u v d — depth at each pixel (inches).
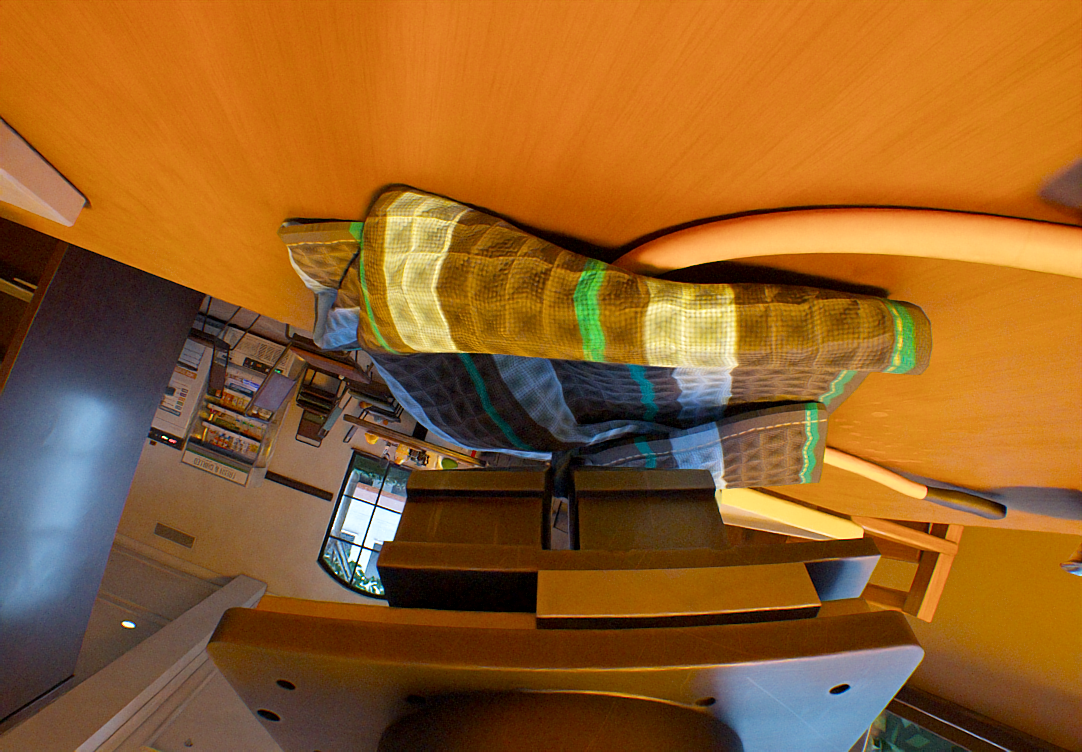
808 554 2.94
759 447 6.60
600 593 2.81
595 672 2.42
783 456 6.72
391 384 6.84
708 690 2.51
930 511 11.30
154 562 228.03
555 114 3.02
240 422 241.61
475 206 4.43
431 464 114.25
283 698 2.77
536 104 2.98
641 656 2.45
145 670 125.28
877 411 6.08
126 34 3.13
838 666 2.41
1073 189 2.10
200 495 244.92
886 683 2.53
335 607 2.97
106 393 33.57
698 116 2.68
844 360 3.39
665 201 3.54
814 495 14.01
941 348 4.08
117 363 33.99
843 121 2.34
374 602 256.68
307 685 2.65
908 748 44.03
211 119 4.09
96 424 33.25
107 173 6.06
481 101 3.09
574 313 3.61
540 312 3.69
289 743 3.15
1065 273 2.30
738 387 5.86
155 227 7.99
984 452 6.16
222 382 177.09
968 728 24.05
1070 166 1.99
